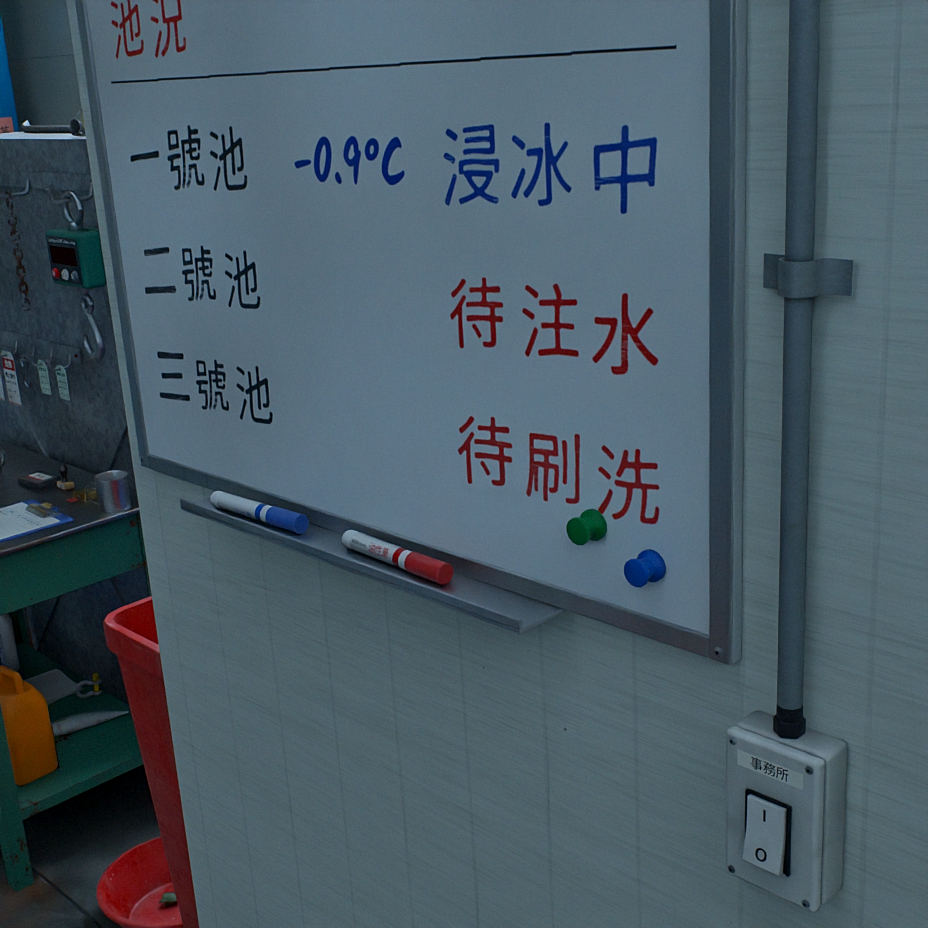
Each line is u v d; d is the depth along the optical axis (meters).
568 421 0.981
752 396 0.871
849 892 0.921
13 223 3.231
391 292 1.089
